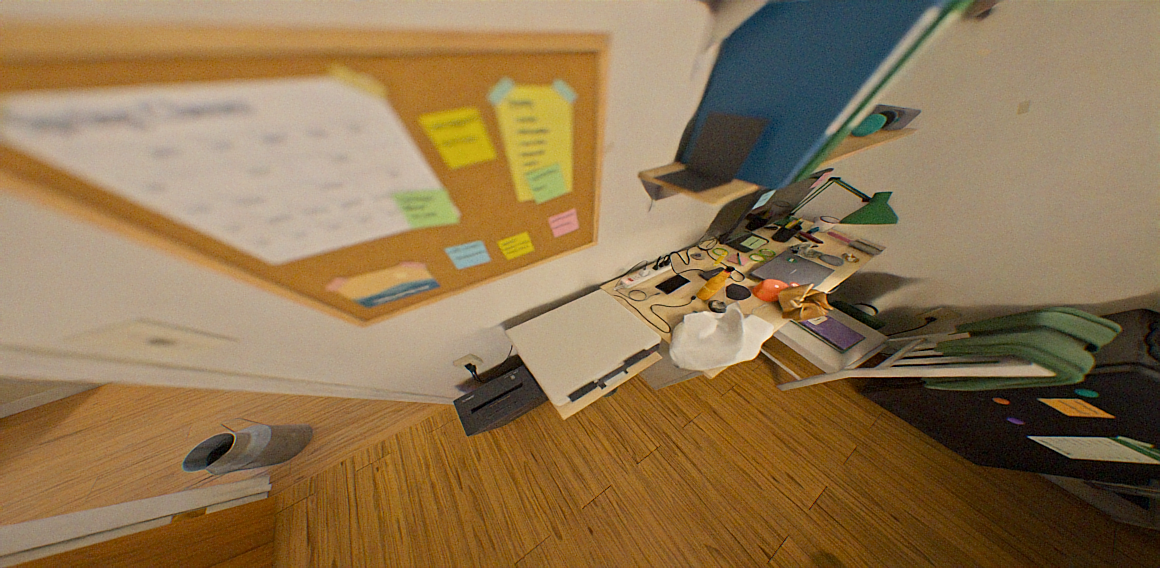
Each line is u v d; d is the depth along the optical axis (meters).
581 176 0.494
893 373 0.834
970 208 0.933
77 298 0.275
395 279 0.460
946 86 0.827
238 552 0.834
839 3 0.312
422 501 1.009
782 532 0.933
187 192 0.247
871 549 0.899
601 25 0.322
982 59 0.757
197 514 0.841
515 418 1.189
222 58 0.201
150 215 0.248
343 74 0.237
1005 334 0.711
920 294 1.186
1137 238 0.736
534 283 0.745
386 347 0.625
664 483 1.042
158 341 0.343
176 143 0.221
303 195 0.295
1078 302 0.874
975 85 0.789
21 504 1.016
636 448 1.135
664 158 0.595
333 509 0.994
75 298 0.274
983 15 0.720
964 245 0.996
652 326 0.844
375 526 0.957
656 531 0.938
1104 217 0.755
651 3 0.331
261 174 0.263
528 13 0.278
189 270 0.305
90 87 0.184
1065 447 0.804
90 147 0.202
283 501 1.014
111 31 0.170
